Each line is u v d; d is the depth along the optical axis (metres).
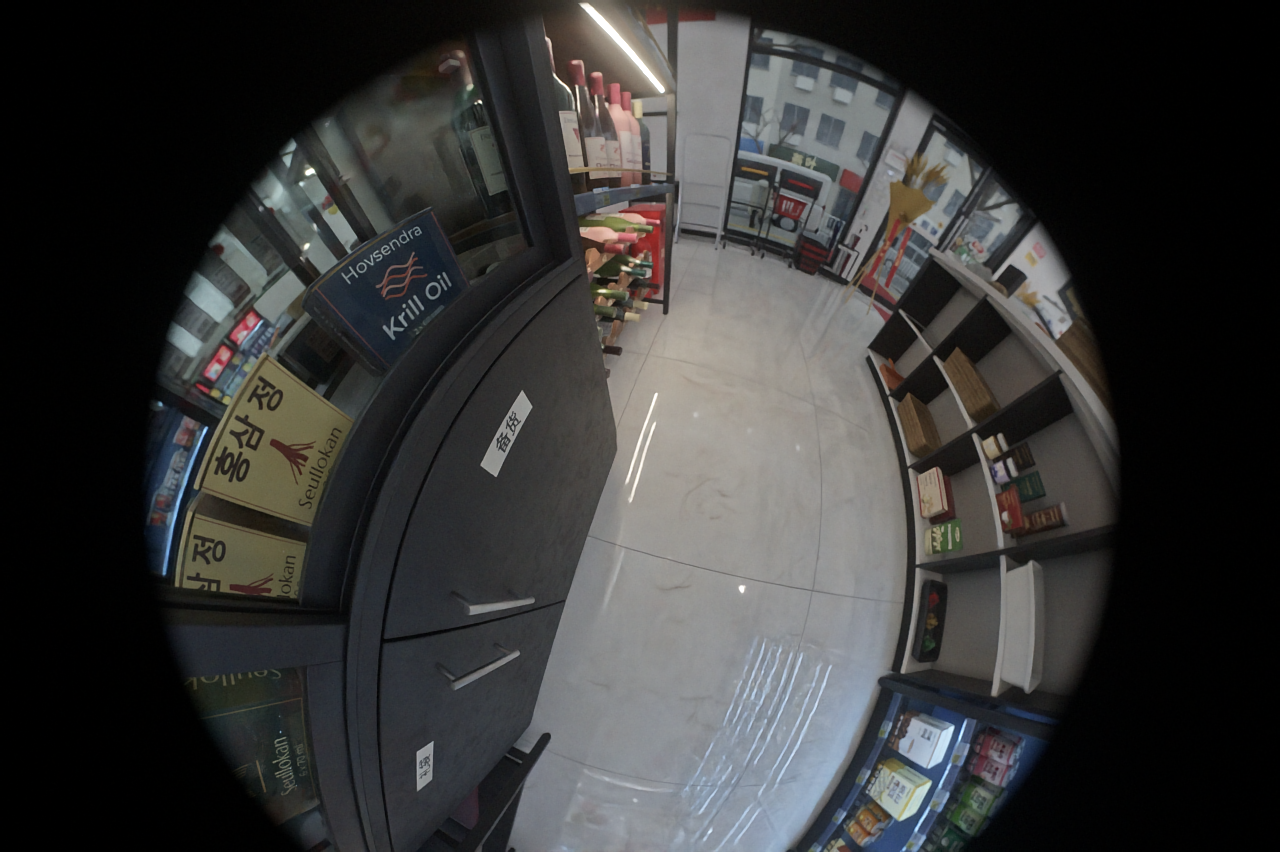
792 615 0.595
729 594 0.638
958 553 0.389
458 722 0.171
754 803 0.321
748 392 0.874
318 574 0.063
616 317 0.751
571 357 0.296
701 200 1.361
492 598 0.254
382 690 0.083
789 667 0.534
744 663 0.560
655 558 0.688
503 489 0.243
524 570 0.330
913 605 0.454
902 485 0.699
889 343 0.778
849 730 0.382
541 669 0.481
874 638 0.509
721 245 1.676
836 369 0.940
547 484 0.345
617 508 0.742
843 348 1.017
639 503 0.744
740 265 1.425
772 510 0.713
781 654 0.555
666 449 0.800
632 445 0.811
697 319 1.059
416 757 0.089
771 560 0.661
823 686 0.485
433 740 0.121
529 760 0.346
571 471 0.422
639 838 0.286
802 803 0.271
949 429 0.491
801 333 1.043
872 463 0.746
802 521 0.693
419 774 0.081
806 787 0.308
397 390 0.109
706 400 0.864
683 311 1.090
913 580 0.518
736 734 0.468
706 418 0.836
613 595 0.658
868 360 0.966
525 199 0.108
